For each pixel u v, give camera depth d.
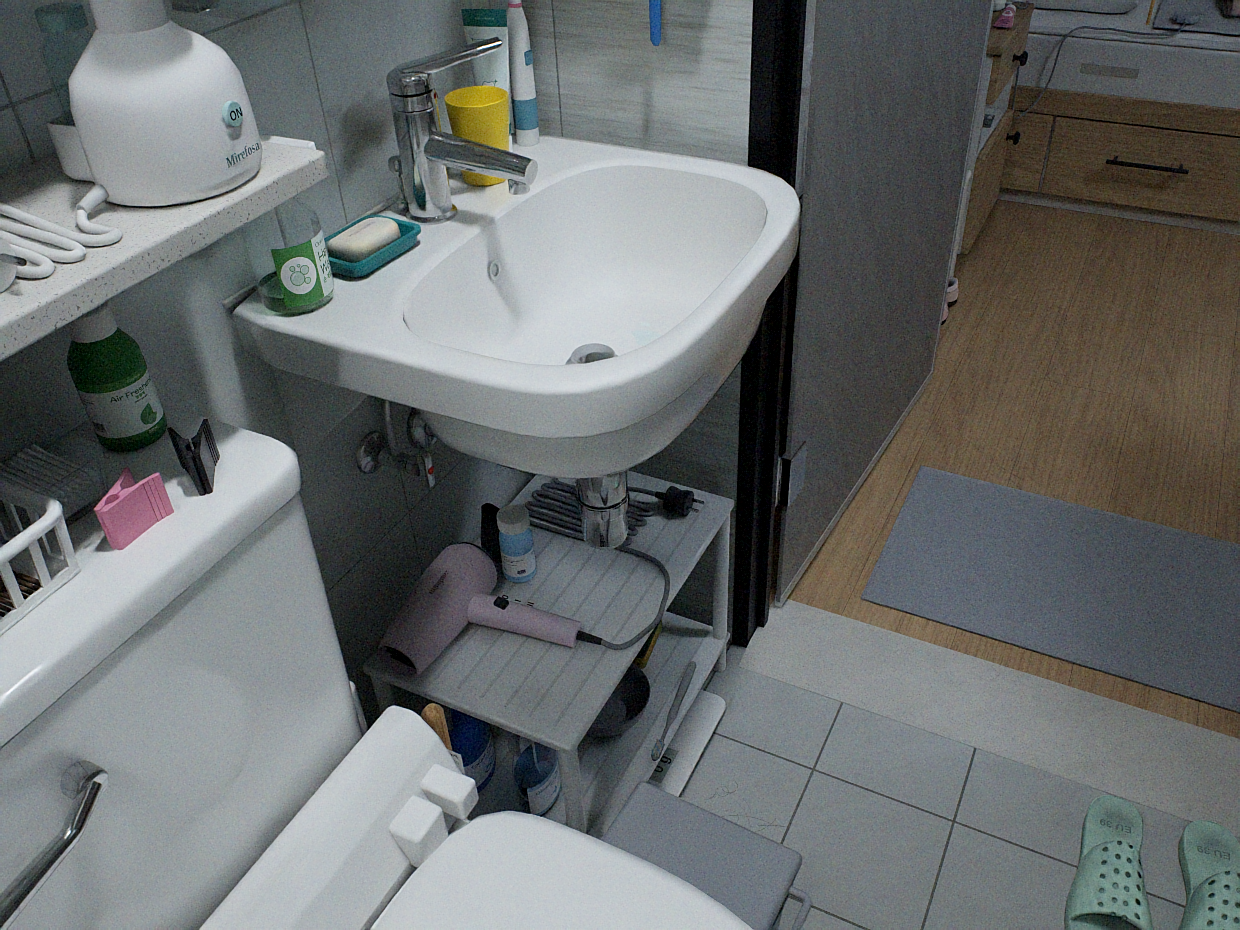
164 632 0.717
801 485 1.632
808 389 1.537
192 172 0.671
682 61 1.188
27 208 0.690
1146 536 1.870
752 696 1.621
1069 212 2.953
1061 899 1.342
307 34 0.964
